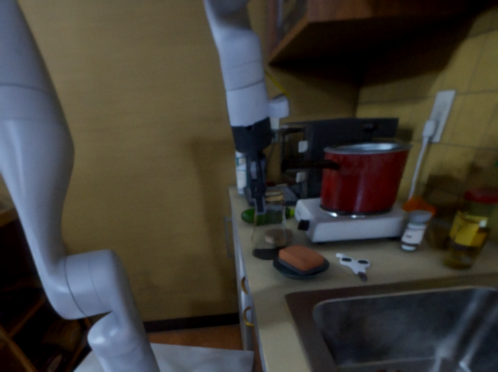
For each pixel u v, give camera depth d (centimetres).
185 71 107.3
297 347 39.7
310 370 35.8
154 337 183.4
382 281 52.8
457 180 71.4
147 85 109.1
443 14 62.9
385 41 85.2
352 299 48.7
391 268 56.7
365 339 54.4
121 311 38.9
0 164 30.6
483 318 50.6
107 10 96.0
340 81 112.6
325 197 69.2
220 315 183.6
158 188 132.7
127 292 39.8
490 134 61.7
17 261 147.9
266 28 101.6
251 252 68.2
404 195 92.6
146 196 134.5
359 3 59.2
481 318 50.9
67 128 33.2
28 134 29.5
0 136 29.1
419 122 82.8
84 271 35.5
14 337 162.6
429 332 54.5
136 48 102.4
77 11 95.7
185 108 114.4
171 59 104.9
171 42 102.1
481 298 49.6
